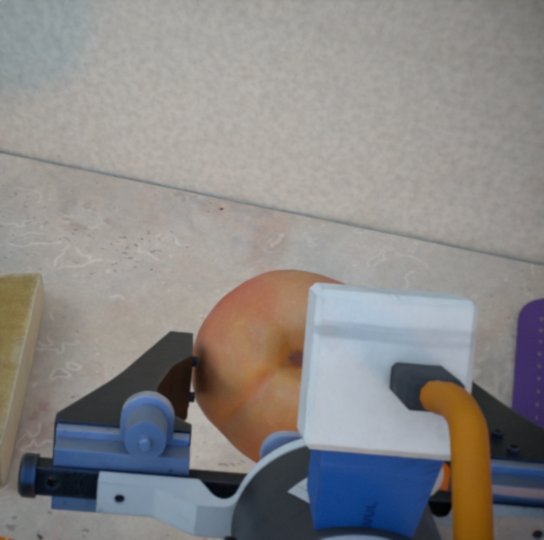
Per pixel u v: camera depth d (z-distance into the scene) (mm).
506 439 339
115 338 655
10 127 771
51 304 674
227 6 659
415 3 624
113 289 685
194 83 703
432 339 238
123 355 645
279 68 678
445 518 306
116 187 759
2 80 745
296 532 260
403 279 702
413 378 222
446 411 201
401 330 238
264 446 306
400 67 654
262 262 709
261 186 745
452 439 194
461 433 193
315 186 732
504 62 634
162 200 750
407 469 245
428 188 708
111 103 732
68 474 316
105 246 714
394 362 239
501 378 644
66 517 563
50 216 734
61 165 782
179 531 560
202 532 305
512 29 619
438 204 714
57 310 670
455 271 710
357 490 249
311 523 260
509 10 612
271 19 656
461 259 718
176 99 715
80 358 642
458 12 621
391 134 688
